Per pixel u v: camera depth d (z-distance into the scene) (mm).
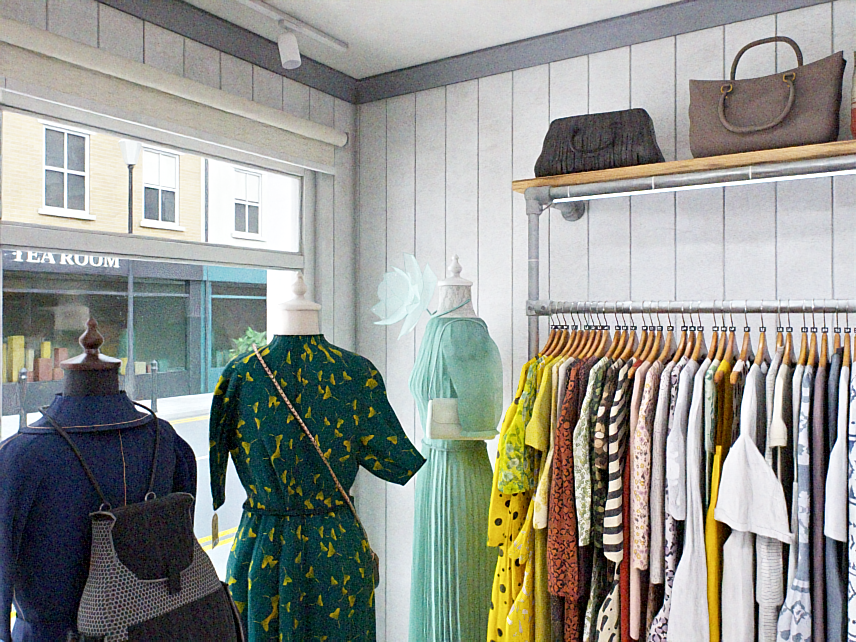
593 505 1695
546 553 1800
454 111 2568
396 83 2689
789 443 1625
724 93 1812
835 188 1892
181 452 1530
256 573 1723
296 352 1775
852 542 1365
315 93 2632
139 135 2049
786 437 1466
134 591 1235
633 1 2065
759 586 1486
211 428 1742
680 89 2119
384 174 2747
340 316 2753
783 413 1529
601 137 1999
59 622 1296
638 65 2190
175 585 1290
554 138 2082
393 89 2706
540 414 1768
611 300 2237
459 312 2177
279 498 1761
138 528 1281
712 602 1534
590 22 2213
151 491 1408
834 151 1636
